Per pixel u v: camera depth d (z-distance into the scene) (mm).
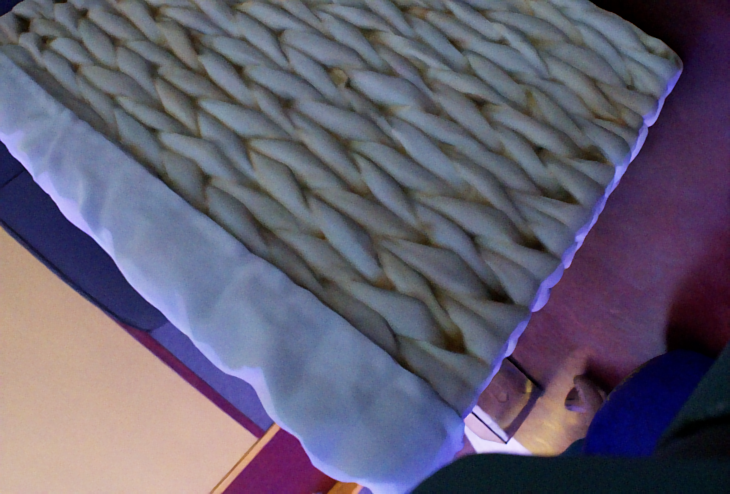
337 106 210
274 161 197
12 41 231
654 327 393
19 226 1485
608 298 410
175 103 209
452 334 176
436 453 154
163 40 230
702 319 345
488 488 56
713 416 64
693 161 262
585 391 525
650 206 308
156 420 2337
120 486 2324
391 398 156
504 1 226
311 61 215
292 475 3255
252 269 174
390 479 149
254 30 223
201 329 168
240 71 222
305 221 188
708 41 212
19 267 1766
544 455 62
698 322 350
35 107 206
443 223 184
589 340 480
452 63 216
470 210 184
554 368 582
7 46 224
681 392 345
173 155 199
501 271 179
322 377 161
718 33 206
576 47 214
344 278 179
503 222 184
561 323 495
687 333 368
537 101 205
